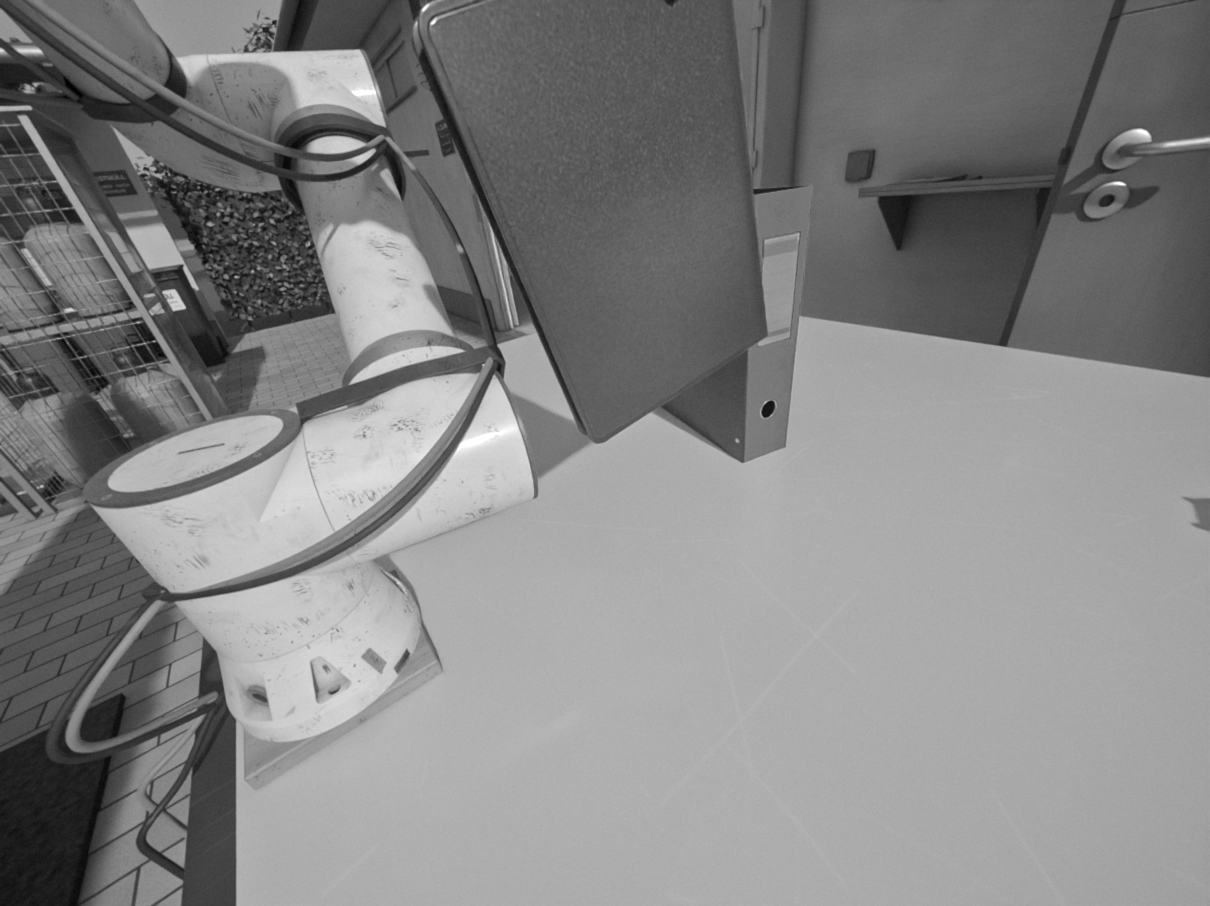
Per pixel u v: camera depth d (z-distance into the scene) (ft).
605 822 0.940
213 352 14.412
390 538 1.052
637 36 0.743
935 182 3.720
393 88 14.083
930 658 1.153
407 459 1.011
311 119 1.362
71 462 7.526
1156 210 2.374
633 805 0.960
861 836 0.873
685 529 1.674
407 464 1.010
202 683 1.362
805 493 1.768
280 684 1.057
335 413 1.069
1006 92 3.615
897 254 4.649
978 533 1.489
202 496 0.841
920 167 4.231
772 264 1.608
